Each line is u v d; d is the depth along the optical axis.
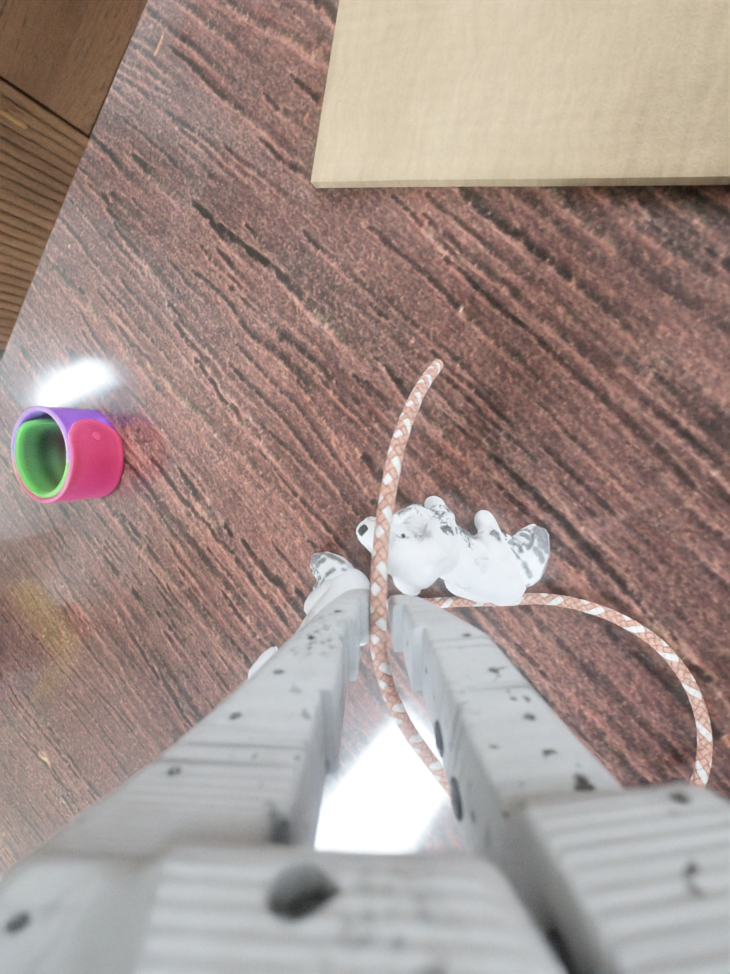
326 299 0.156
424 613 0.083
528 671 0.140
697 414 0.117
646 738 0.129
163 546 0.197
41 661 0.242
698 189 0.112
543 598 0.133
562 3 0.116
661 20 0.108
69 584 0.226
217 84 0.165
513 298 0.132
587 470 0.128
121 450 0.199
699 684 0.122
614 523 0.127
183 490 0.190
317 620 0.079
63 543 0.225
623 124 0.113
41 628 0.239
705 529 0.118
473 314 0.137
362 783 0.168
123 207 0.189
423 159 0.134
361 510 0.158
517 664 0.141
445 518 0.123
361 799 0.169
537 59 0.120
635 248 0.119
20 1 0.564
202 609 0.192
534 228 0.128
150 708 0.211
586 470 0.128
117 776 0.226
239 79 0.161
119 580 0.211
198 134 0.170
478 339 0.137
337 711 0.066
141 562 0.204
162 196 0.180
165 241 0.181
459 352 0.139
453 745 0.060
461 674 0.064
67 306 0.208
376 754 0.164
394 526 0.106
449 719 0.061
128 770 0.222
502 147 0.125
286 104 0.155
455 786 0.059
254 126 0.160
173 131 0.175
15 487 0.237
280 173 0.158
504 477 0.138
